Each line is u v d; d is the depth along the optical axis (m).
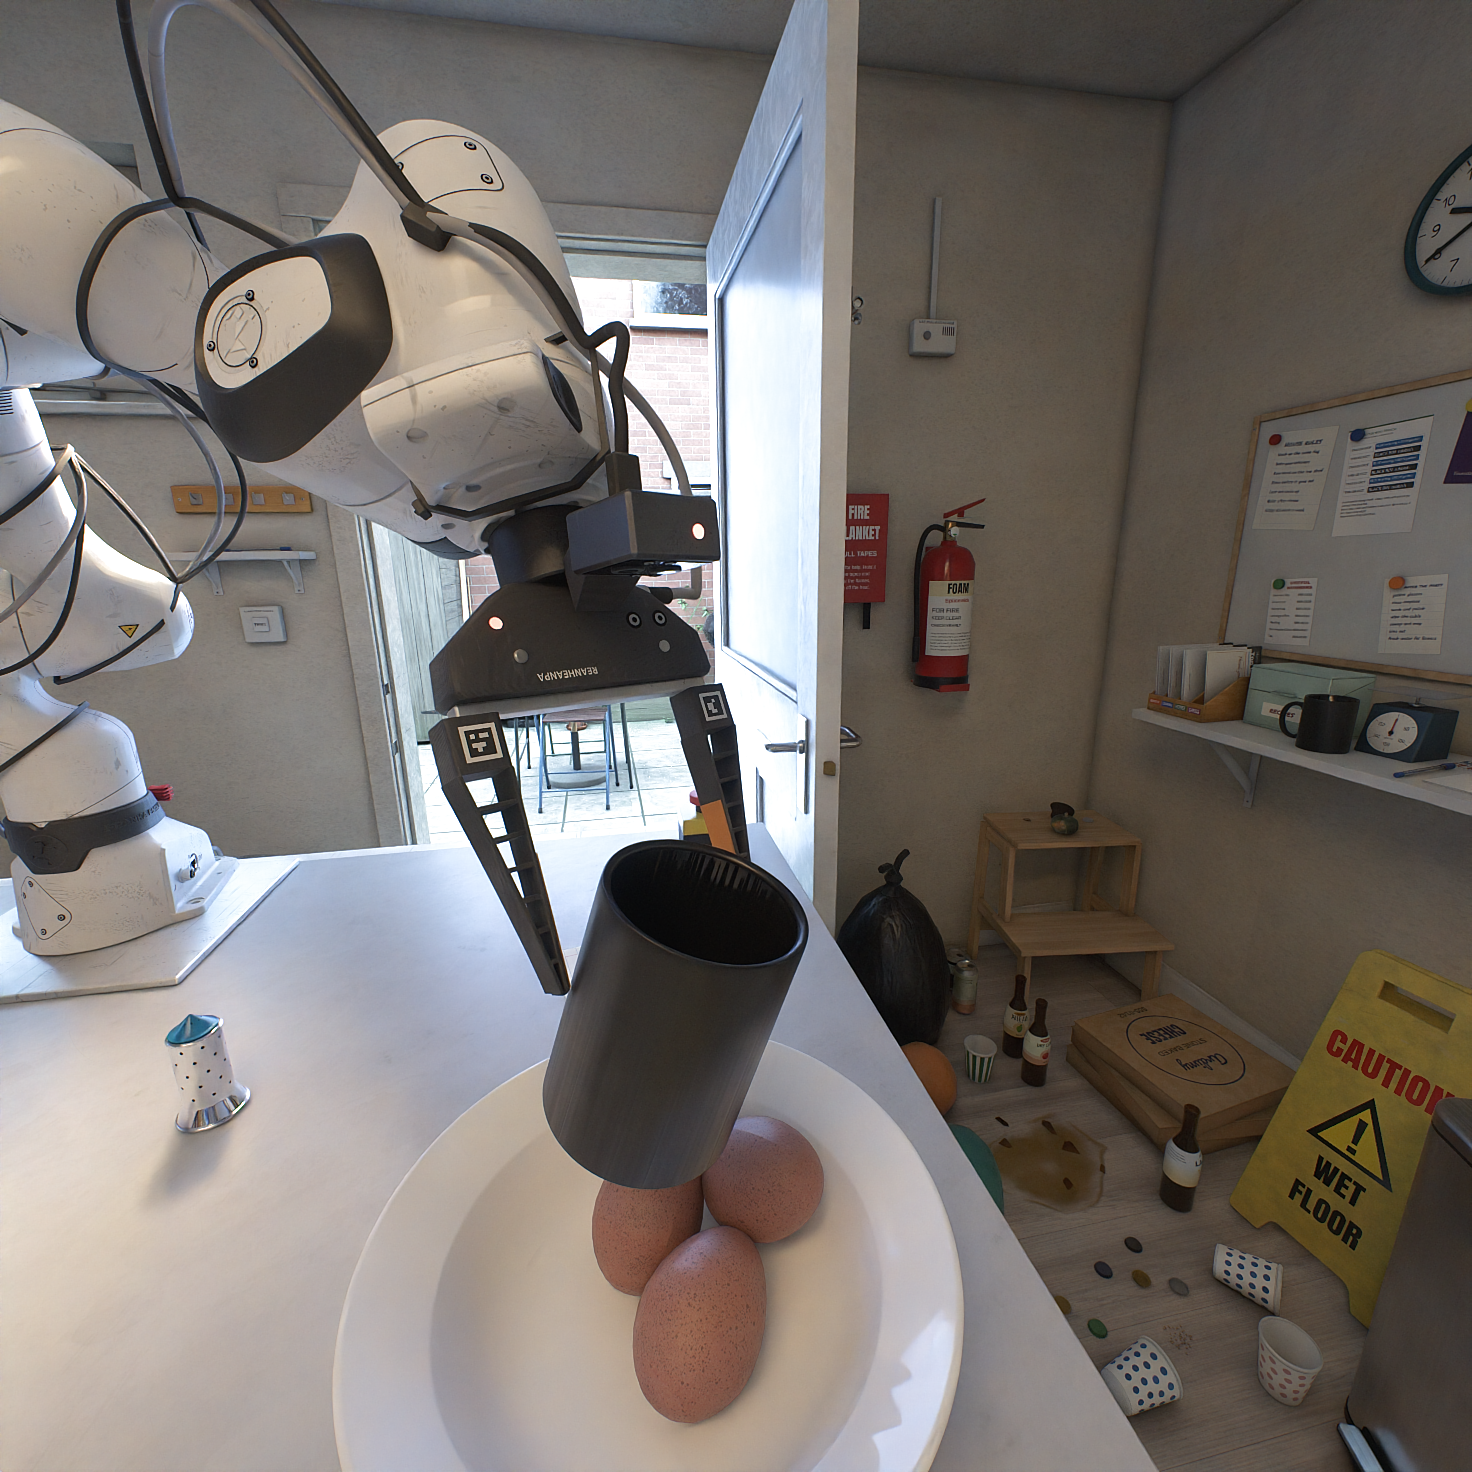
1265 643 1.610
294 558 1.560
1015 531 1.979
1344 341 1.410
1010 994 2.057
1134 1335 1.156
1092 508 2.006
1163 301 1.839
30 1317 0.368
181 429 1.542
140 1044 0.578
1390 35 1.298
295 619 1.681
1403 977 1.175
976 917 2.190
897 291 1.757
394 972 0.674
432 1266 0.325
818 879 1.092
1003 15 1.474
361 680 1.729
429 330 0.281
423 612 4.770
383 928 0.756
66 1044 0.580
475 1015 0.608
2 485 0.565
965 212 1.741
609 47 1.518
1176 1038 1.661
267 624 1.647
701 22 1.478
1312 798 1.533
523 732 5.323
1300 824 1.563
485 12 1.441
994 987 2.092
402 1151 0.468
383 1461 0.246
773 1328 0.341
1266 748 1.340
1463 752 1.257
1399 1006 1.219
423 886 0.853
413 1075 0.538
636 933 0.219
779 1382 0.317
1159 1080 1.530
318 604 1.682
